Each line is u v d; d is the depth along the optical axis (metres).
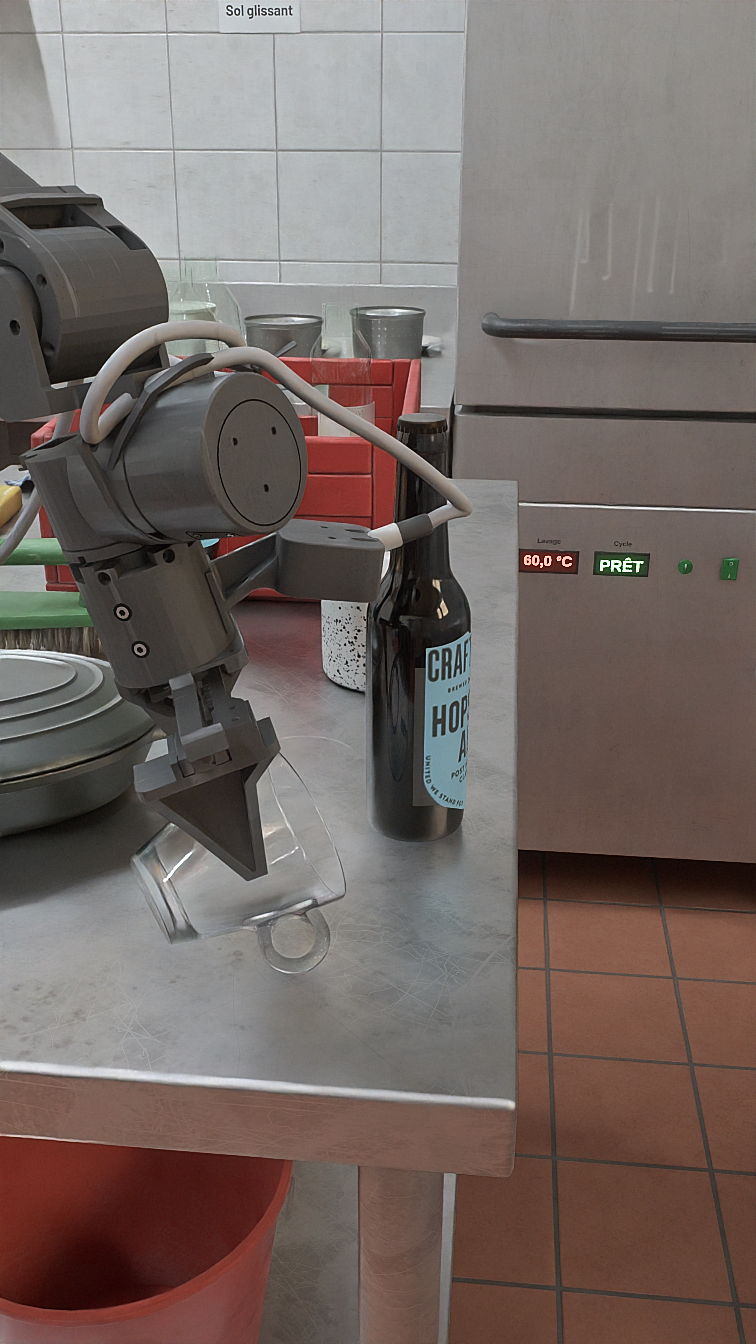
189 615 0.526
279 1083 0.499
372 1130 0.500
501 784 0.734
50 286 0.465
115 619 0.522
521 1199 1.537
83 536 0.506
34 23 2.298
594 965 1.977
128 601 0.516
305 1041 0.522
